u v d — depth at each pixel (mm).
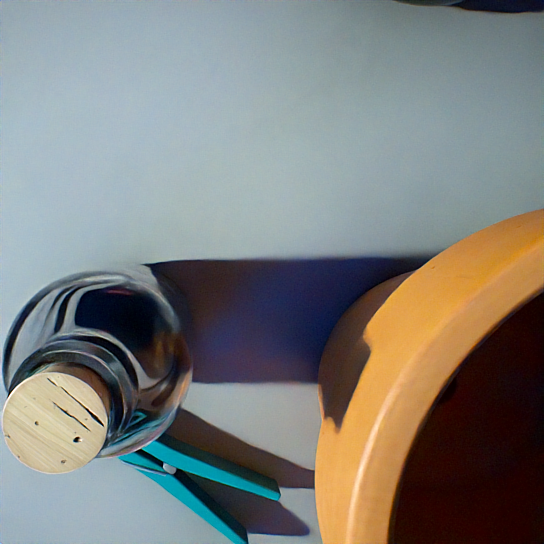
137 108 171
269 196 174
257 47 169
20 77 169
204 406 183
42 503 186
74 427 79
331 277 178
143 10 167
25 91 170
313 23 168
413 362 80
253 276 178
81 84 170
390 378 83
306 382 182
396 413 81
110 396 89
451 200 175
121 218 175
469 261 88
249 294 178
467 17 168
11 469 185
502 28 169
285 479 186
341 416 96
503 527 156
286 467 186
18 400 78
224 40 168
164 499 187
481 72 170
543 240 78
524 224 89
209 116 171
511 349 174
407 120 172
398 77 170
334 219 176
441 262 98
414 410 81
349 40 169
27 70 169
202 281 178
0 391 181
